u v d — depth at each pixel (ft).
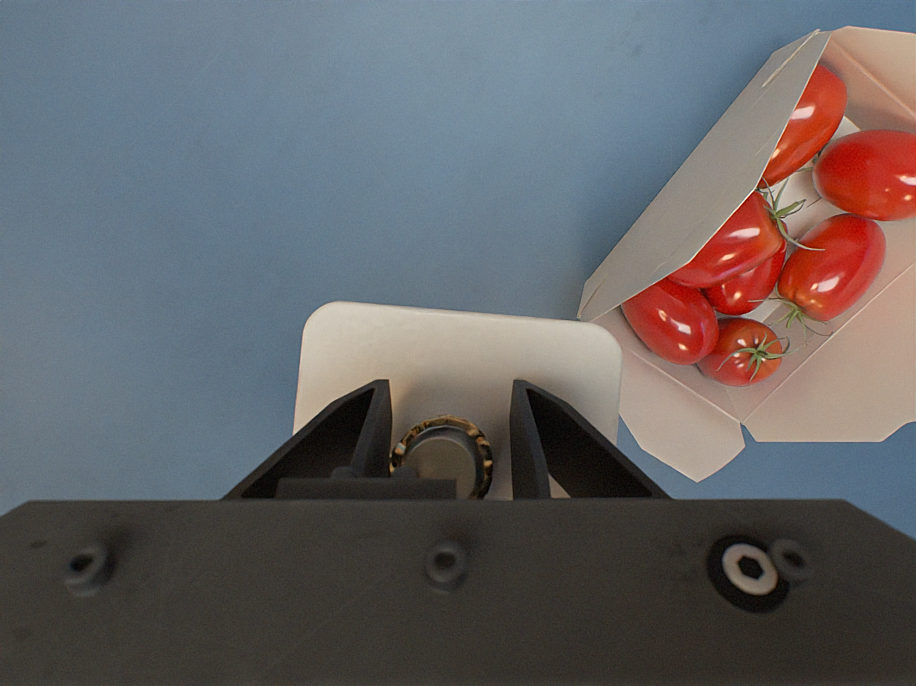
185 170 1.451
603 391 0.503
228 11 1.281
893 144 1.111
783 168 1.173
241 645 0.183
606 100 1.317
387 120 1.367
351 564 0.204
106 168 1.461
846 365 1.268
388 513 0.220
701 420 1.345
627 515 0.222
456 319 0.510
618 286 1.185
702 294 1.347
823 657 0.185
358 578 0.200
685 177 1.252
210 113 1.384
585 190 1.414
